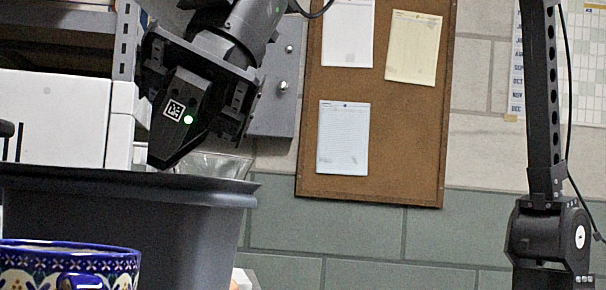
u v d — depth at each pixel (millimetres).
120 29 1630
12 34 1918
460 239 2504
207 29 636
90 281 402
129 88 1126
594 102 2564
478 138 2528
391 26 2506
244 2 647
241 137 669
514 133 2539
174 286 655
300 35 2406
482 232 2512
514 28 2554
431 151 2497
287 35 2403
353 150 2475
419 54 2510
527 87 1091
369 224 2481
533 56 1080
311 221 2465
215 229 680
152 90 664
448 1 2529
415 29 2513
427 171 2492
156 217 660
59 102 1116
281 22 2403
